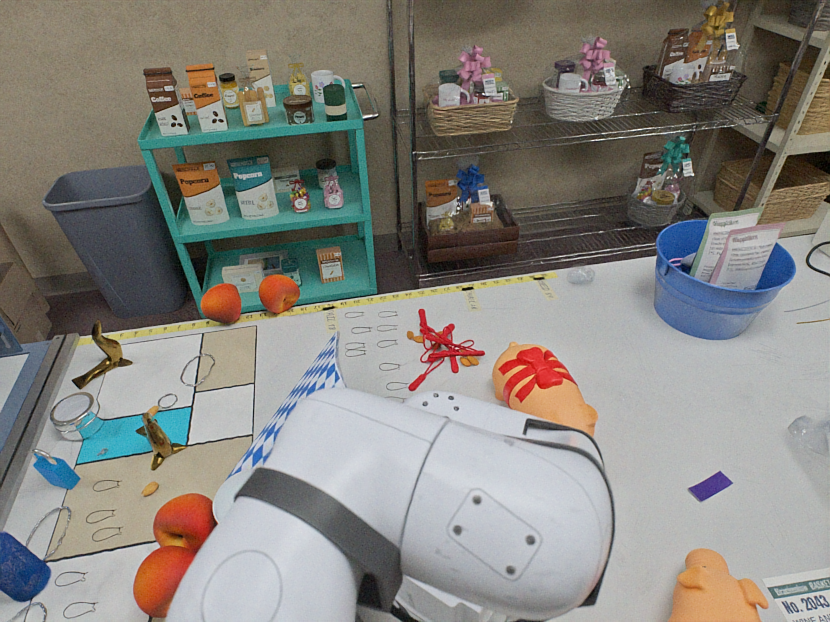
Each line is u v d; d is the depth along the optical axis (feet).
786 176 9.253
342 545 0.754
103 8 6.258
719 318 2.936
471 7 7.002
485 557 0.760
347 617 0.759
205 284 7.723
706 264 2.999
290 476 0.802
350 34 6.930
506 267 7.917
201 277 8.671
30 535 2.272
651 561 2.138
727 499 2.331
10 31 6.226
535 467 0.816
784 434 2.579
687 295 2.933
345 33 6.911
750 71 8.333
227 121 6.134
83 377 2.950
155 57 6.673
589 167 8.865
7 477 2.456
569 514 0.770
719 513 2.283
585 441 1.205
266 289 3.211
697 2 7.516
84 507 2.373
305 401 0.936
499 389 2.692
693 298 2.914
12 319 6.790
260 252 8.411
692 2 7.503
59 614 2.037
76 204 6.584
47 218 7.678
